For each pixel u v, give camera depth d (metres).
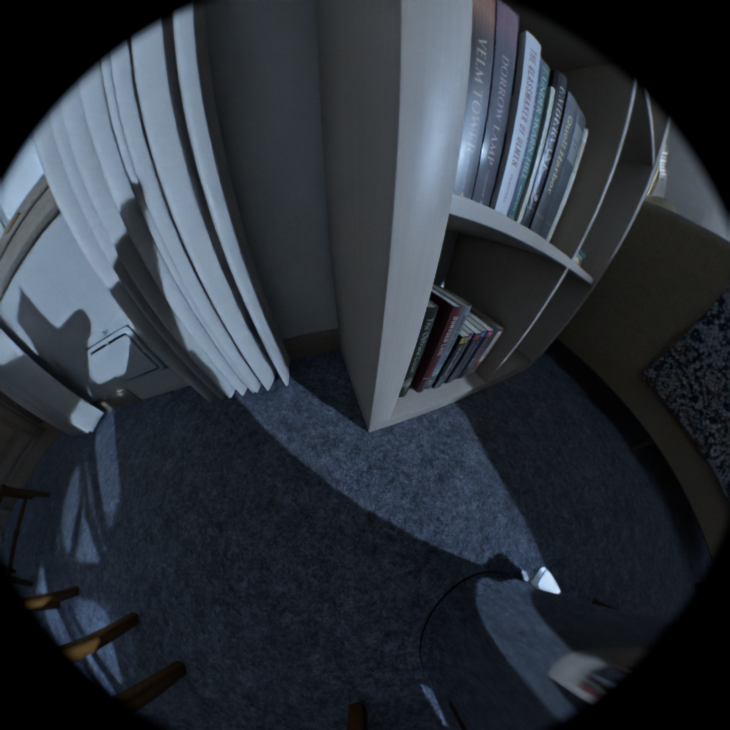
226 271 0.227
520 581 0.100
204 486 0.262
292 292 0.389
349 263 0.203
